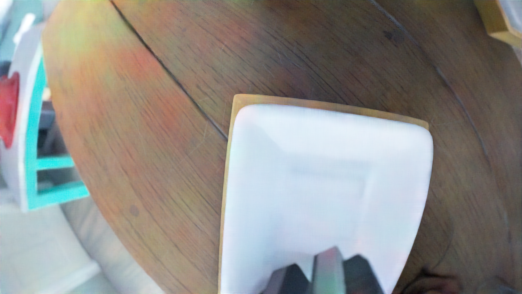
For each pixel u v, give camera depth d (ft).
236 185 0.259
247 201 0.274
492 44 0.293
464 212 0.340
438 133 0.353
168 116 0.448
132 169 0.471
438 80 0.347
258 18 0.408
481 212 0.326
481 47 0.306
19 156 0.764
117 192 0.485
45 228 3.557
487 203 0.322
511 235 0.287
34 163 0.916
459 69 0.331
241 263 0.283
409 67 0.359
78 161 0.515
